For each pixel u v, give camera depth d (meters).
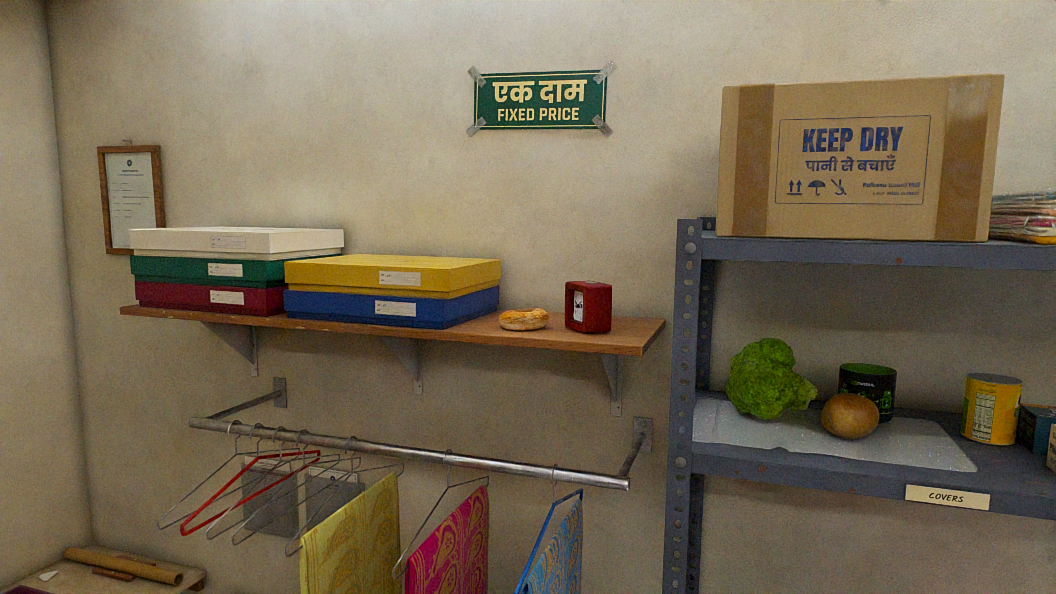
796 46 1.252
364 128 1.566
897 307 1.254
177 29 1.701
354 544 1.380
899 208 0.911
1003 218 1.034
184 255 1.424
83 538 2.028
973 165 0.877
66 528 1.975
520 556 1.581
